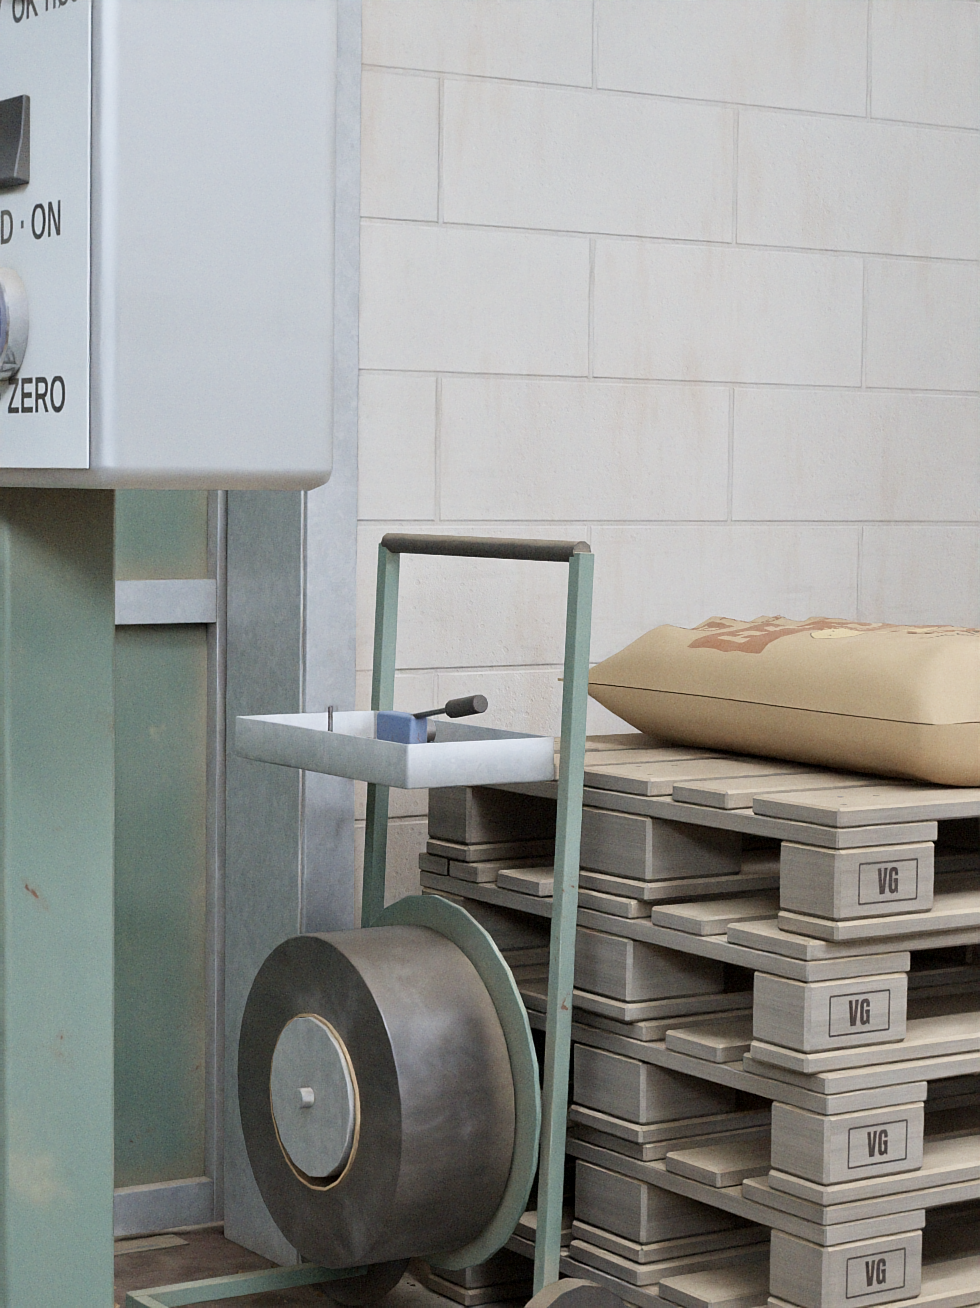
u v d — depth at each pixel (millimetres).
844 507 4168
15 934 795
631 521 3954
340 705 3697
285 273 719
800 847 2999
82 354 698
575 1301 3162
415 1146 3110
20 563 789
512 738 3242
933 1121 3394
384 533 3732
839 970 2988
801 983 2978
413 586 3762
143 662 3844
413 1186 3123
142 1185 3884
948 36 4225
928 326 4238
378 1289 3592
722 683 3400
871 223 4164
